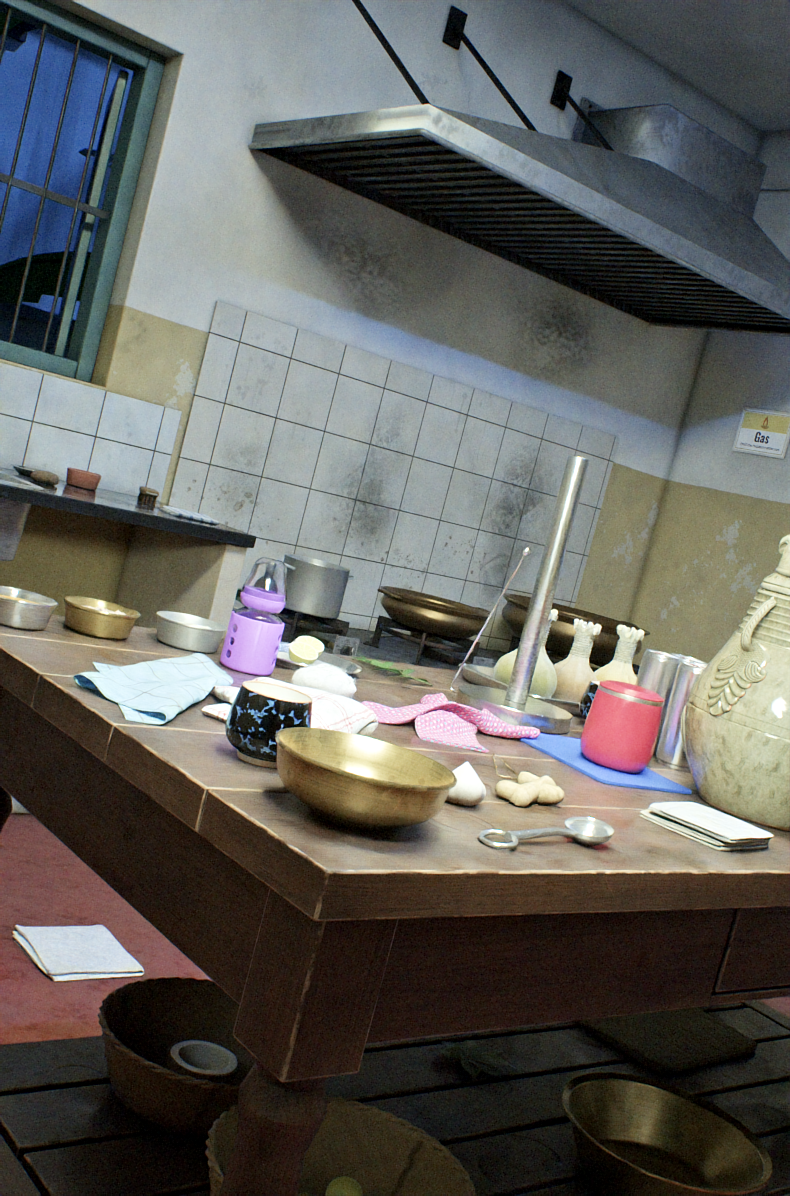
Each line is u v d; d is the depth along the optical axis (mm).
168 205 3803
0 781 1515
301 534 4349
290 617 3774
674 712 1764
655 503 5455
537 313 4799
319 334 4229
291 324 4155
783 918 1438
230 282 3986
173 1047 1715
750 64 4665
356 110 4125
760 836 1370
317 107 4035
